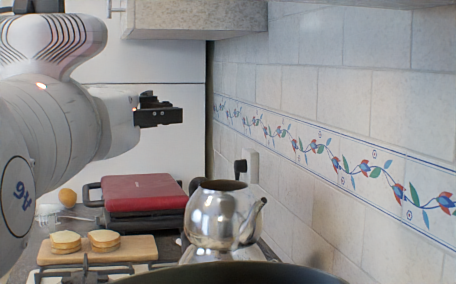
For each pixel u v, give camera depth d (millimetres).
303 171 1021
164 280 479
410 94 644
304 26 991
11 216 158
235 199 828
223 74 1688
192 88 1821
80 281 1054
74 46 308
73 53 307
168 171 1847
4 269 164
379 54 717
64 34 304
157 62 1778
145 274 468
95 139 331
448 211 571
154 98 449
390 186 698
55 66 308
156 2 1147
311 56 963
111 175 1680
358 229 794
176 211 1453
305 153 1007
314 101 956
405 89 655
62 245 1231
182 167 1857
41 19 303
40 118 245
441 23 572
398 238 679
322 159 927
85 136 306
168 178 1652
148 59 1769
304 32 992
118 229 1402
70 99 299
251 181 1317
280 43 1132
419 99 625
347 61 817
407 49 646
